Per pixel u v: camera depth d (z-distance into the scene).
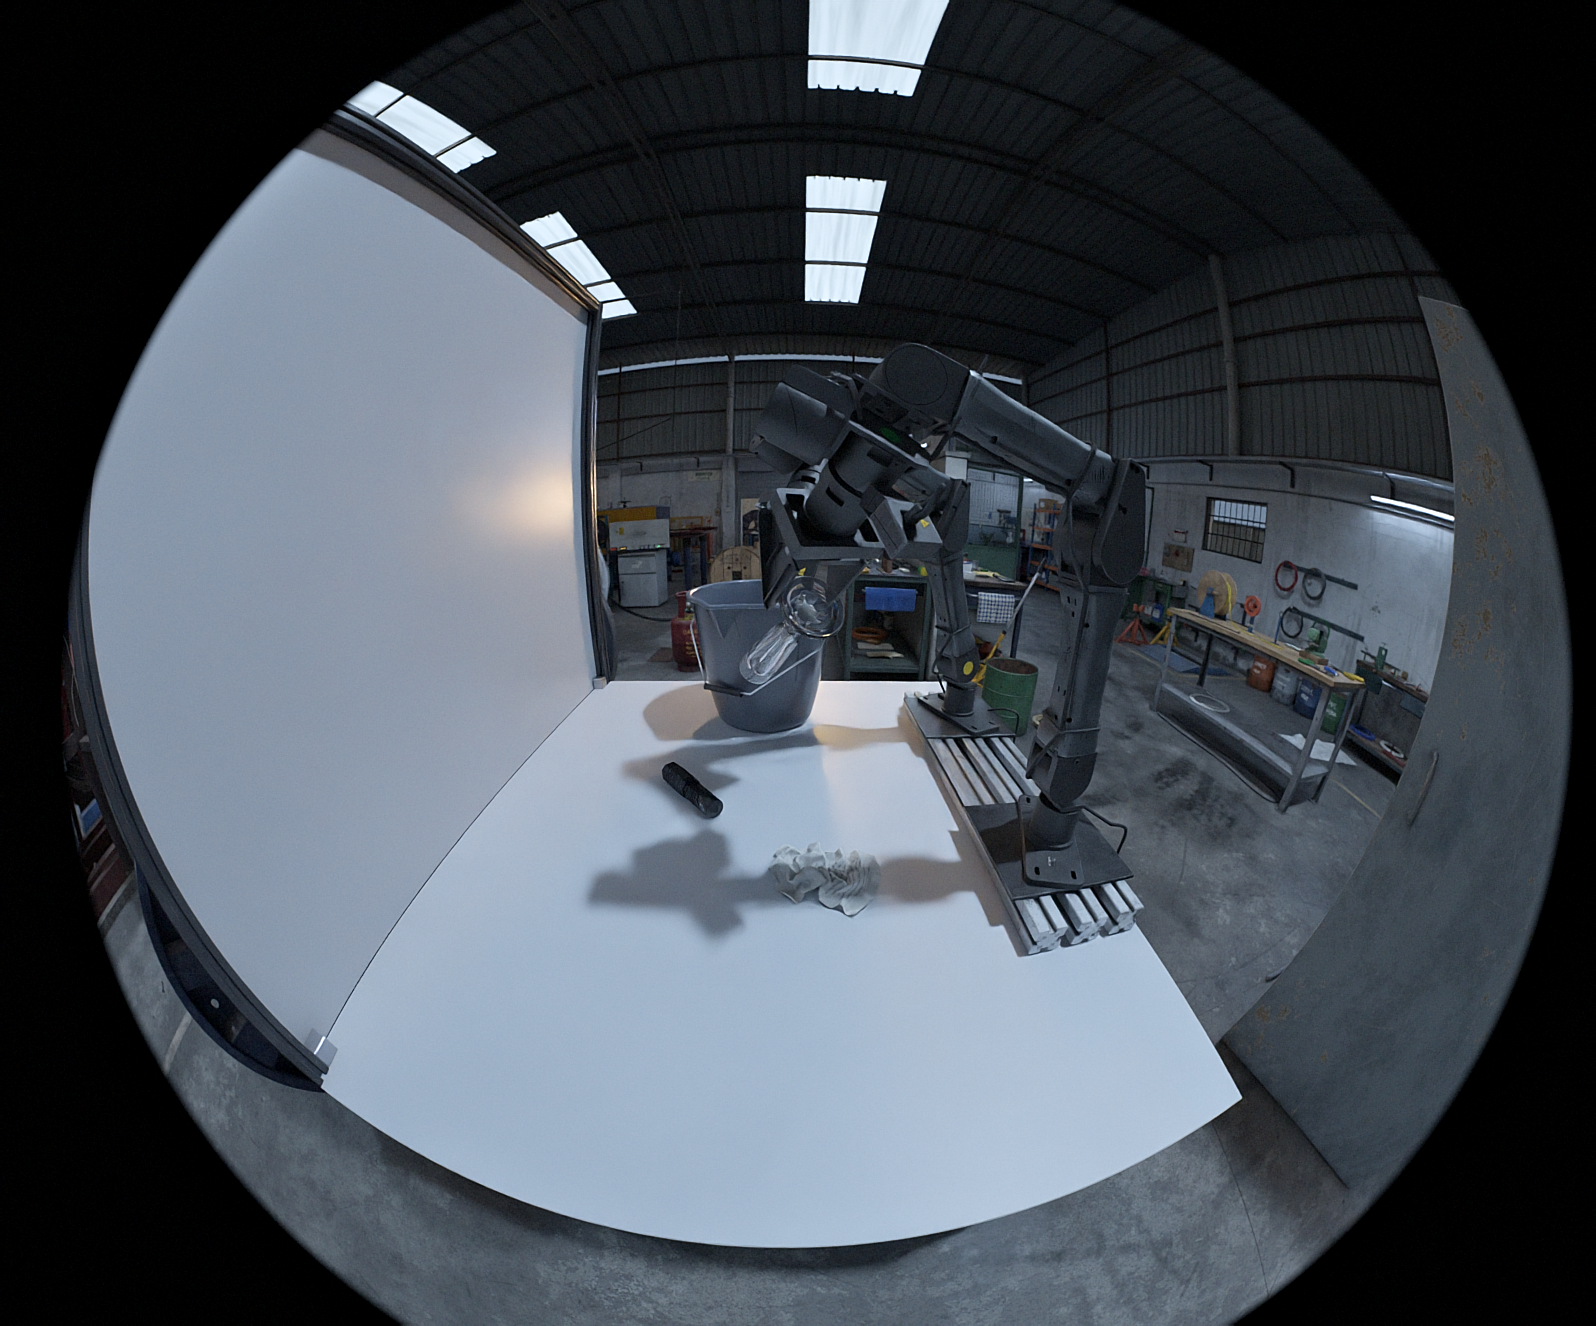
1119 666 4.245
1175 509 5.322
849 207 4.064
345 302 0.177
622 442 10.357
